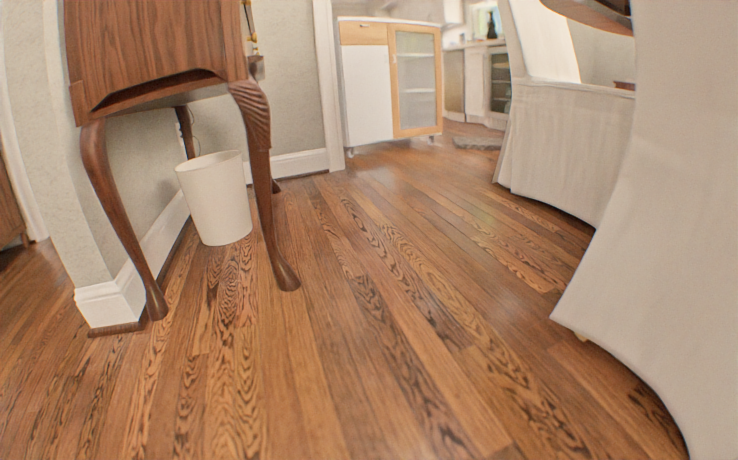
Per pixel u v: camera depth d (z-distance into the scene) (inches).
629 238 14.00
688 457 7.01
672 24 7.26
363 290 27.06
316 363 19.74
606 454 10.08
